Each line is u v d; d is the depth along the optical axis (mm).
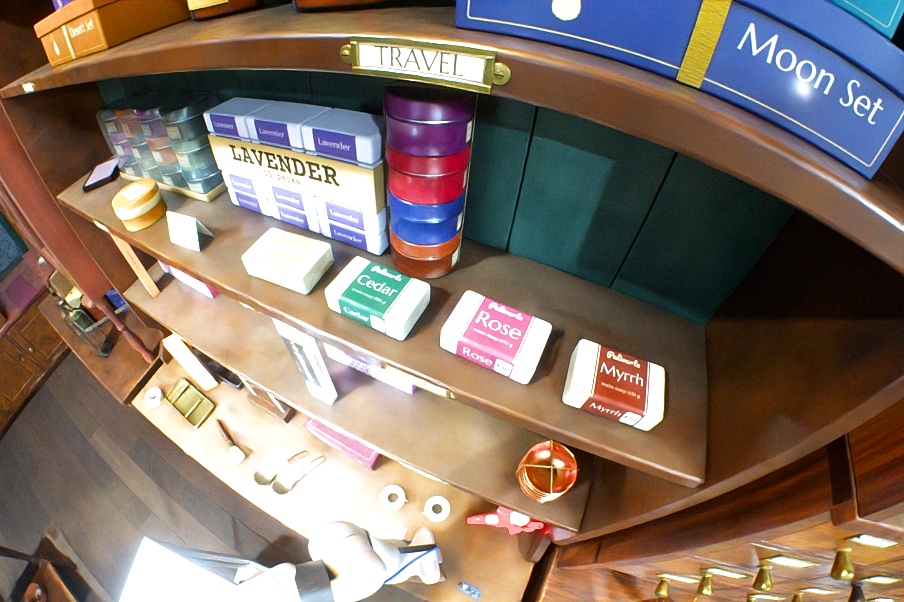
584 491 539
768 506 223
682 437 282
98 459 1434
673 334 356
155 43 164
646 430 284
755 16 80
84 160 519
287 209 407
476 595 659
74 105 446
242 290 355
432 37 114
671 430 286
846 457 163
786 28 77
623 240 344
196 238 381
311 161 332
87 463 1405
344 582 337
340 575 348
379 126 304
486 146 333
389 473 824
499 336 305
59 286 992
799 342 200
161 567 650
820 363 172
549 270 401
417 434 589
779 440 189
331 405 609
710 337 348
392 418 603
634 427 288
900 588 209
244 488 760
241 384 912
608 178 306
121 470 1430
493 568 700
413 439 583
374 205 341
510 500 528
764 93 98
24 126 366
